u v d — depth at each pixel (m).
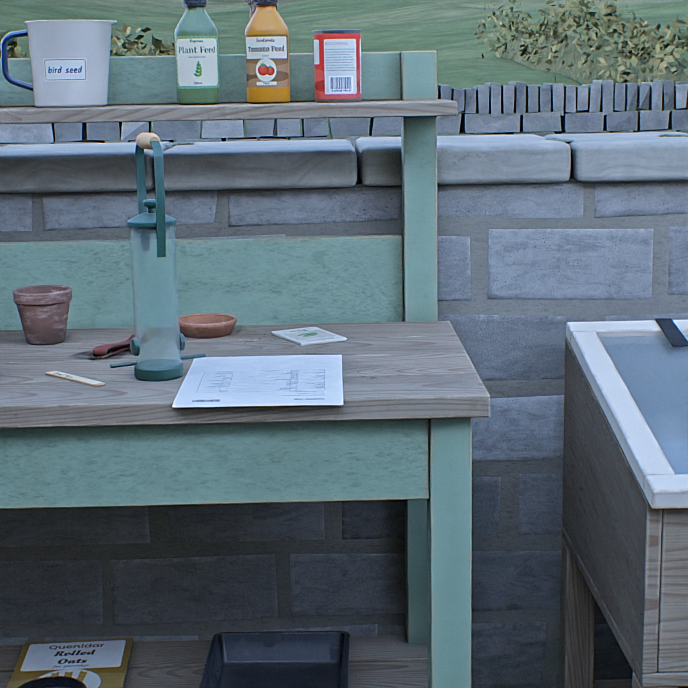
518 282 2.237
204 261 2.166
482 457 2.302
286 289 2.179
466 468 1.706
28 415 1.649
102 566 2.329
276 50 2.007
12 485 1.703
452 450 1.701
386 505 2.315
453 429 1.695
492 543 2.336
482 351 2.261
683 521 1.632
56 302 1.998
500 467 2.307
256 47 2.006
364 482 1.712
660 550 1.640
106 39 2.006
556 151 2.170
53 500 1.709
